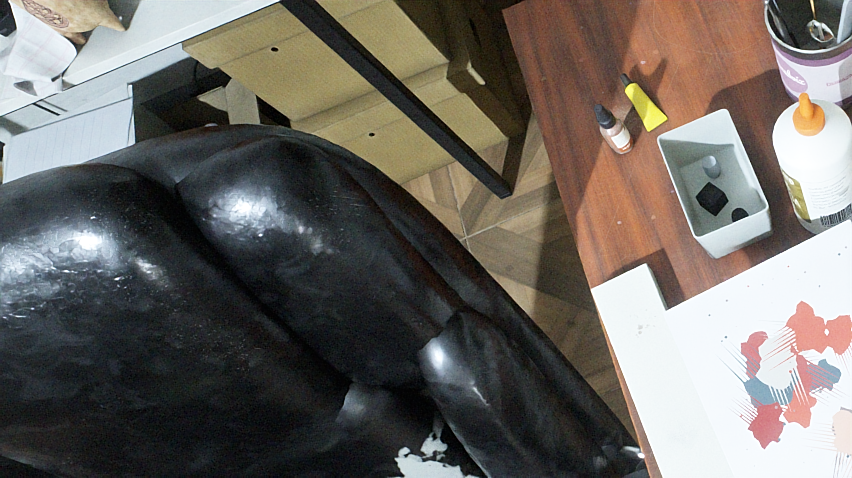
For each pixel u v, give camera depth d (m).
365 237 0.614
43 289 0.542
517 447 0.770
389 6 1.449
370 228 0.617
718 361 0.682
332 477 0.764
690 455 0.723
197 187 0.561
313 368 0.674
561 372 0.863
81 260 0.536
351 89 1.588
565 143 0.879
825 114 0.662
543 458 0.800
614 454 0.973
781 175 0.832
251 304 0.614
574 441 0.854
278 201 0.568
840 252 0.701
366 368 0.703
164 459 0.681
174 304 0.573
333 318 0.647
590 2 0.941
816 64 0.763
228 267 0.595
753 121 0.858
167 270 0.558
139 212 0.540
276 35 1.408
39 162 1.558
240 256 0.586
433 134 1.533
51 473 0.669
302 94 1.555
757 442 0.654
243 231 0.575
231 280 0.597
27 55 1.097
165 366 0.603
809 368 0.670
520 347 0.800
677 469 0.720
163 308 0.571
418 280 0.660
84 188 0.528
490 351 0.724
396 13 1.467
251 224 0.573
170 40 1.127
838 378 0.664
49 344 0.567
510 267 1.744
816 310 0.686
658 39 0.911
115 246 0.536
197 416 0.650
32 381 0.583
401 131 1.700
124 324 0.570
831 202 0.727
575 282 1.712
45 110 1.836
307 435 0.717
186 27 1.119
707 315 0.697
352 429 0.730
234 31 1.372
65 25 1.076
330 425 0.720
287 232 0.580
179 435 0.661
